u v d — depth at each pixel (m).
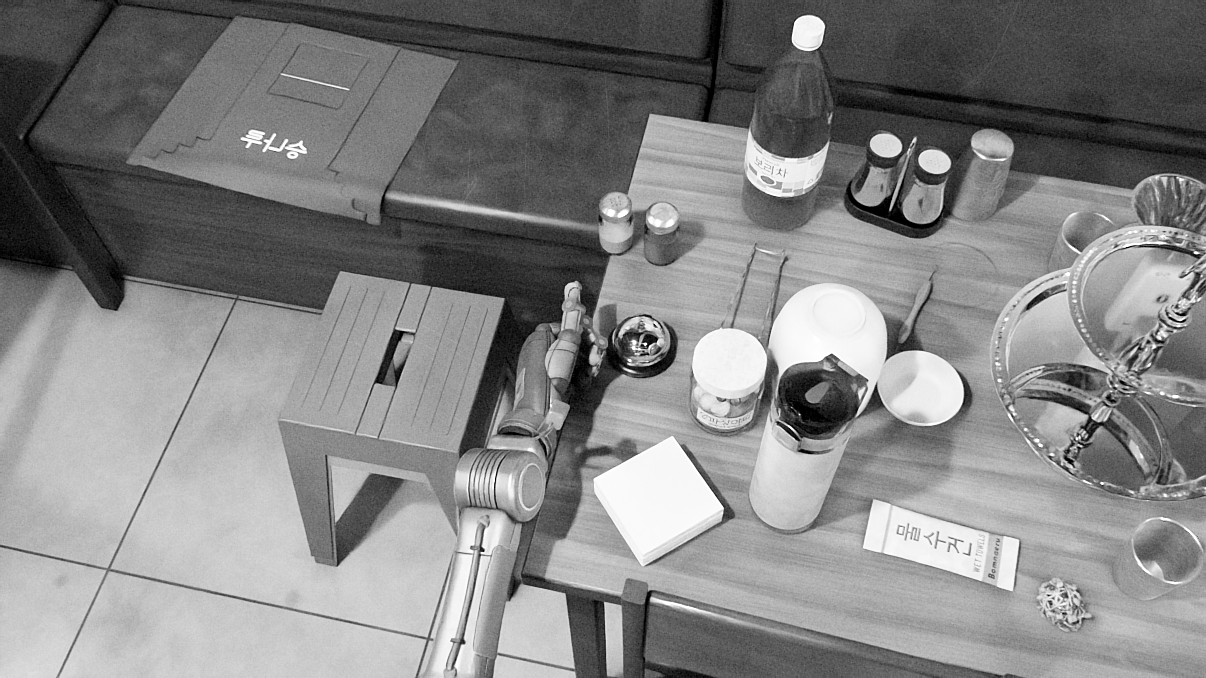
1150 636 1.128
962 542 1.173
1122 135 1.850
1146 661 1.114
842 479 1.229
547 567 1.177
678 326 1.343
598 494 1.207
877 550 1.176
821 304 1.187
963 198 1.399
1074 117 1.840
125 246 2.186
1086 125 1.849
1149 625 1.134
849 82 1.882
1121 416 1.172
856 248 1.404
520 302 2.049
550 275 1.953
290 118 1.908
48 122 1.915
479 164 1.847
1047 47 1.689
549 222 1.784
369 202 1.812
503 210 1.795
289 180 1.828
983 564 1.161
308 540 1.864
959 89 1.796
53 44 2.023
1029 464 1.236
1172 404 1.179
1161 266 1.122
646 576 1.171
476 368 1.601
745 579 1.167
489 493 1.096
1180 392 1.030
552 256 1.903
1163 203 1.365
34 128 1.913
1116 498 1.212
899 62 1.775
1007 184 1.459
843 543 1.188
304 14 2.022
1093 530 1.192
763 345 1.327
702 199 1.451
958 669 0.985
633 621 1.065
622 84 1.945
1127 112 1.760
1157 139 1.840
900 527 1.185
